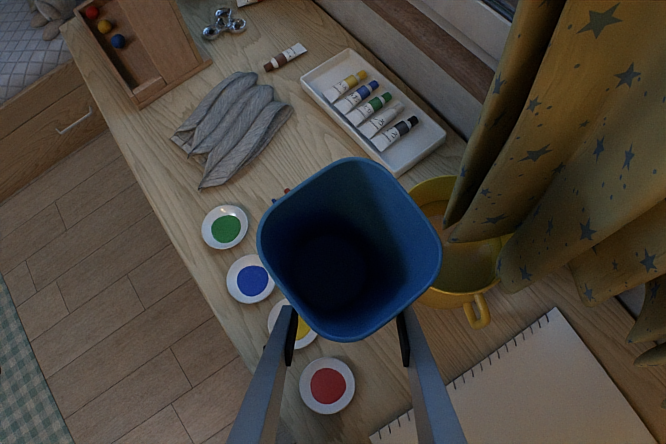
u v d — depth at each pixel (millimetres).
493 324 507
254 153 618
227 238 571
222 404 1260
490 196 346
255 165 618
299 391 497
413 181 588
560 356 475
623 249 340
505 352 483
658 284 397
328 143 621
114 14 763
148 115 672
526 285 396
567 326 487
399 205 193
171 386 1291
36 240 1528
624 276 342
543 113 247
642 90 228
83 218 1545
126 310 1395
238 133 615
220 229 575
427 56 579
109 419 1263
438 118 623
